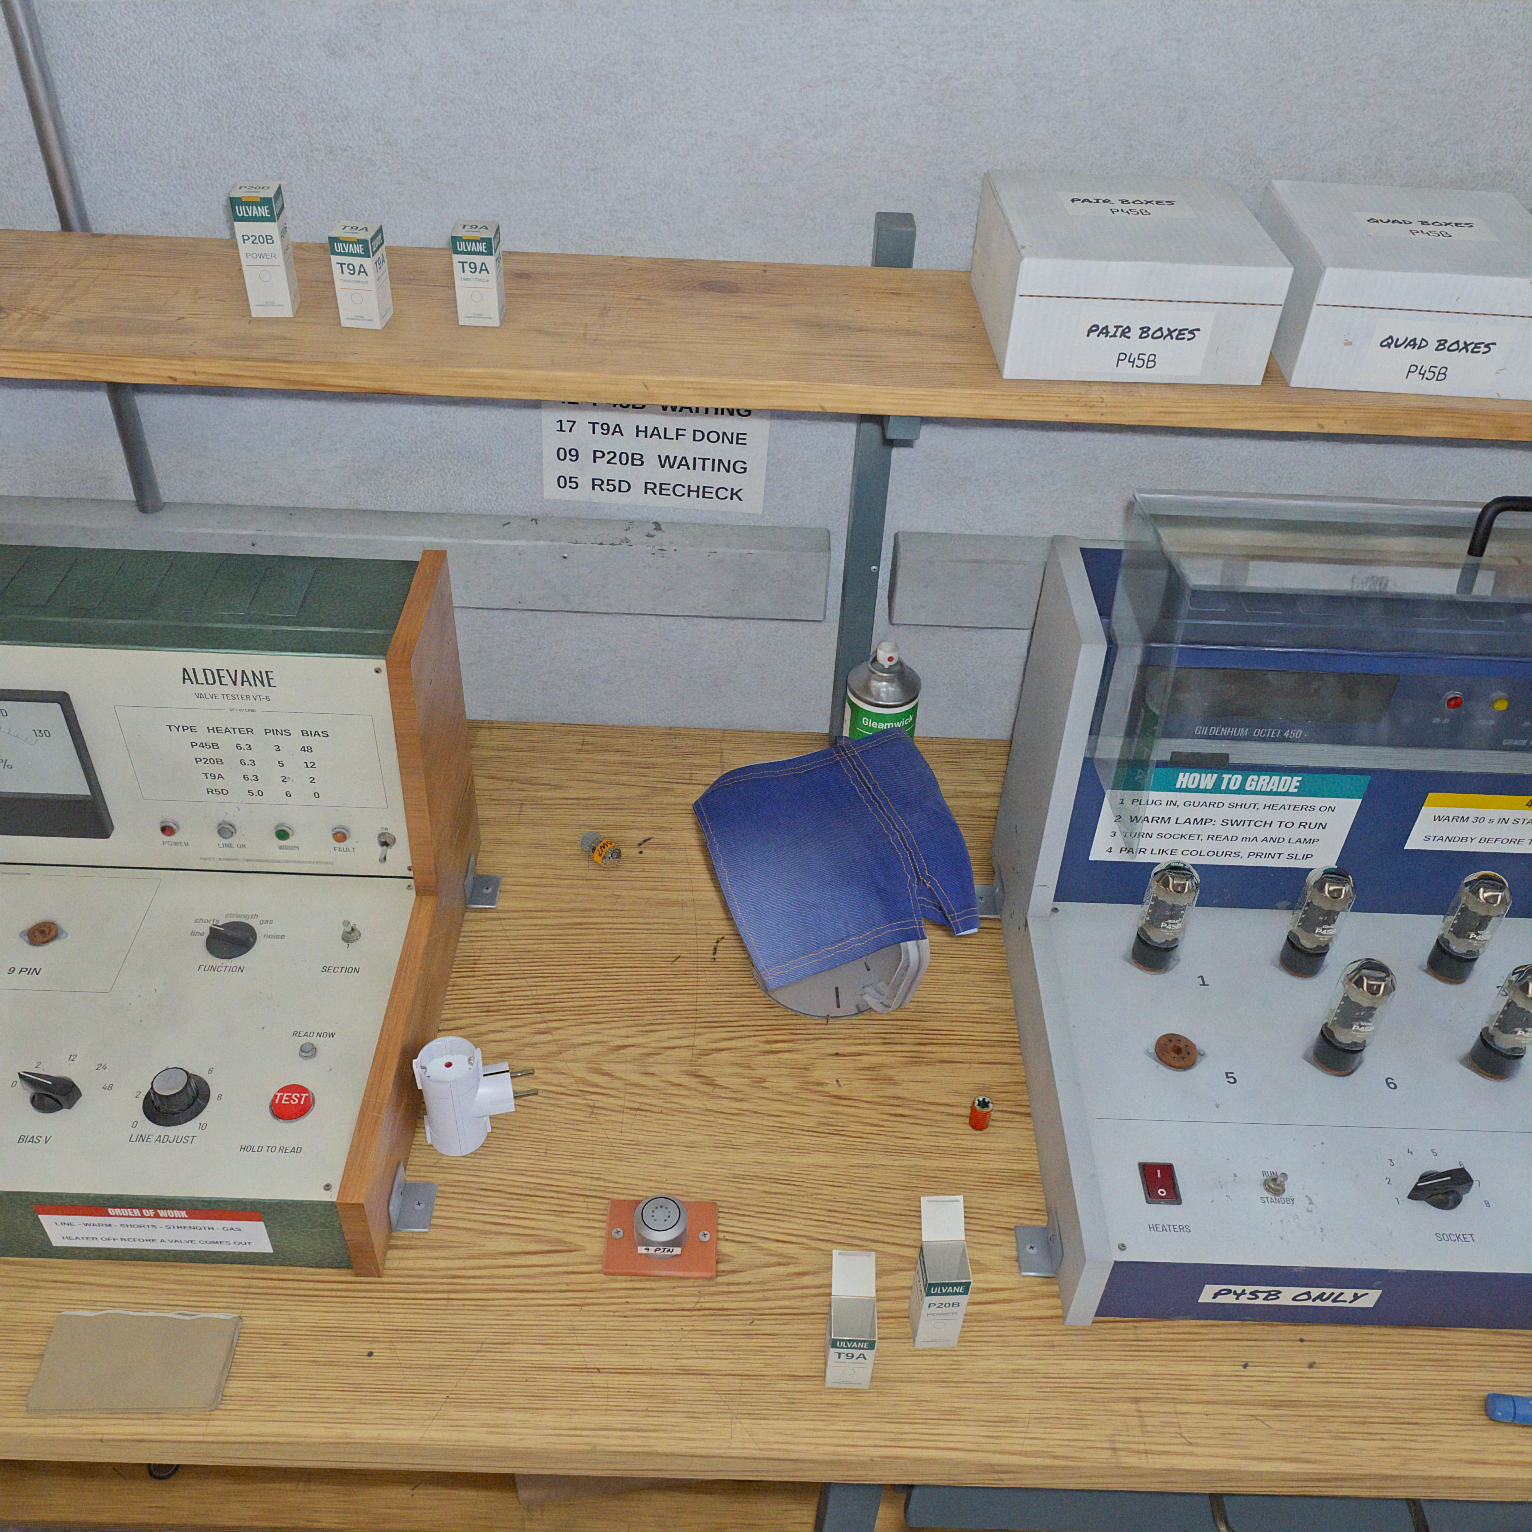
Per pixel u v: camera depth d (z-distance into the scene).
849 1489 1.074
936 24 1.070
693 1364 0.971
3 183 1.151
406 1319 0.987
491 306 1.013
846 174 1.140
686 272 1.111
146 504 1.309
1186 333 0.973
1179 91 1.098
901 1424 0.946
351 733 1.087
